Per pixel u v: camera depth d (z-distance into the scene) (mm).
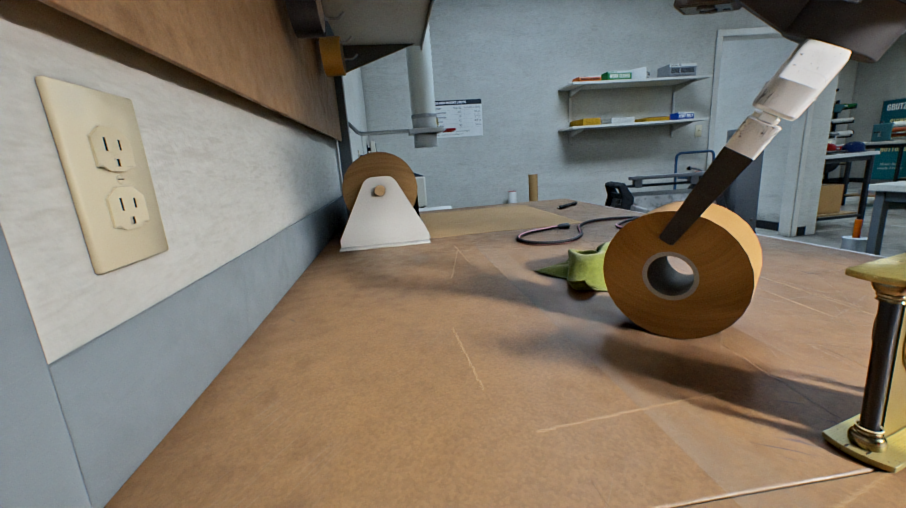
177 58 311
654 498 196
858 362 301
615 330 379
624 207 2332
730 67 4900
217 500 214
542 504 196
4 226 188
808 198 4137
